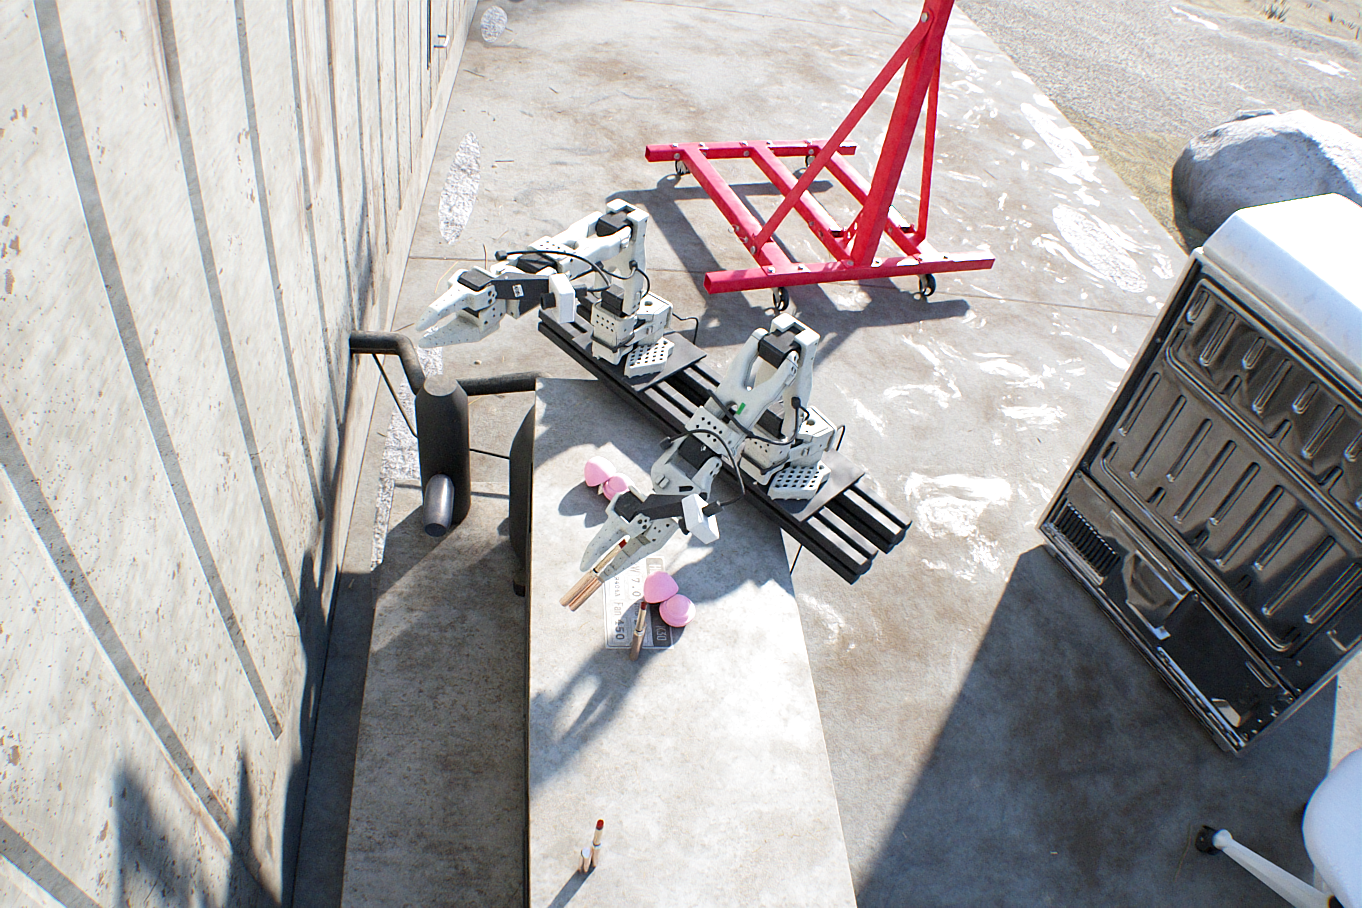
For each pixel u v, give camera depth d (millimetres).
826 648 1916
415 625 1654
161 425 888
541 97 3632
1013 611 2053
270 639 1320
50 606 645
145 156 785
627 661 976
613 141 3417
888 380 2595
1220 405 1659
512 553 1805
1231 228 1559
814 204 3005
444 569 1754
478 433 2221
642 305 1230
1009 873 1593
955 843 1628
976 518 2251
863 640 1943
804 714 958
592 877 802
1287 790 1772
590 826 838
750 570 1088
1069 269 3249
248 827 1169
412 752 1477
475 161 3171
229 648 1120
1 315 559
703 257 2911
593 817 845
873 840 1617
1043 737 1818
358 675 1713
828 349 2657
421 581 1726
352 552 1917
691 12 4678
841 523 1106
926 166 2709
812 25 4816
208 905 979
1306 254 1488
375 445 2145
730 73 4092
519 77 3757
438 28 2866
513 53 3949
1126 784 1754
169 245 871
